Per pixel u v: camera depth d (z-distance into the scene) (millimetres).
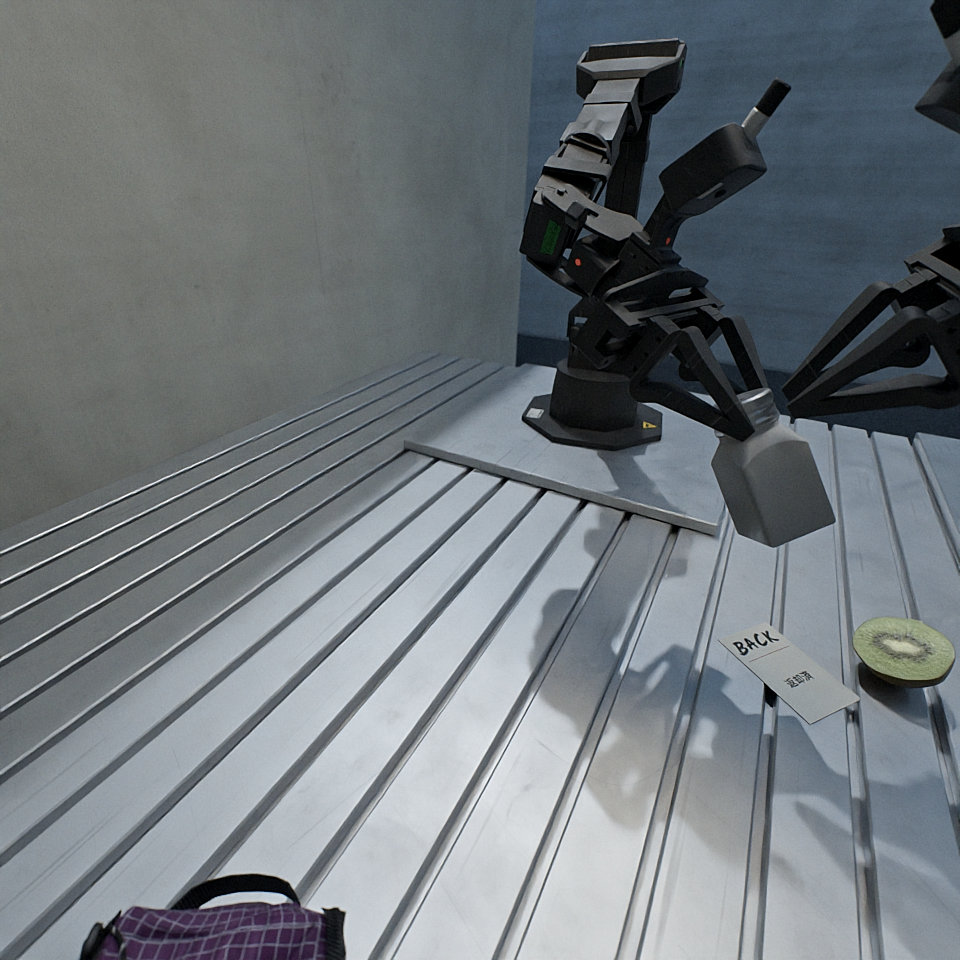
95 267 798
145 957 214
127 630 445
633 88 492
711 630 451
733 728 369
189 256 921
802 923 272
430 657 421
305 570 512
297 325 1177
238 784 331
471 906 277
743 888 285
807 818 317
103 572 506
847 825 314
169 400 954
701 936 267
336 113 1128
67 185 742
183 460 708
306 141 1078
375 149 1256
